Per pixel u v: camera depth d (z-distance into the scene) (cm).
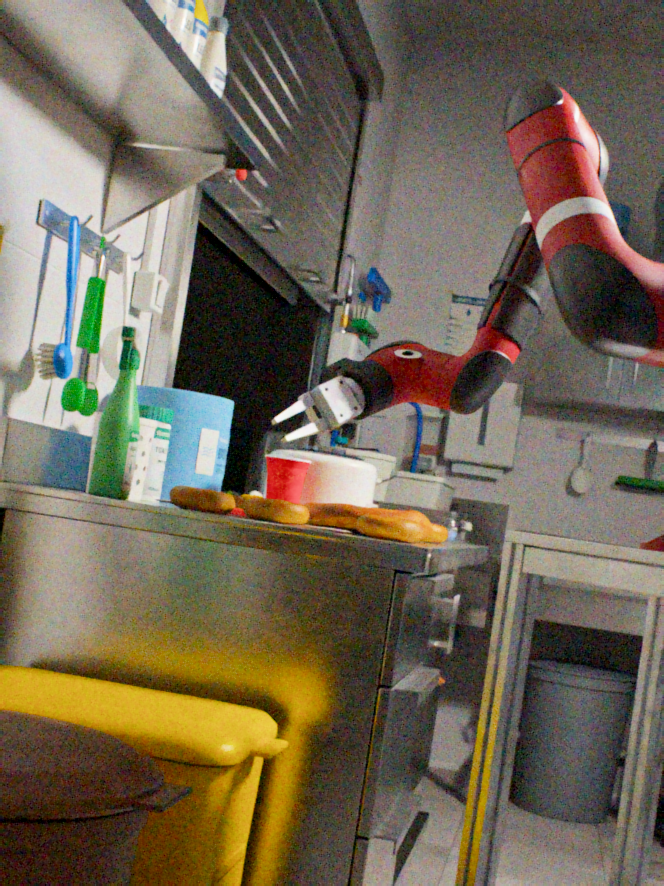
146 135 227.1
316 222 390.2
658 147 517.8
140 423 215.3
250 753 167.9
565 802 450.3
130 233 248.6
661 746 196.8
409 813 213.3
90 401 228.4
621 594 433.9
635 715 197.9
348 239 435.4
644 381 481.3
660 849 428.6
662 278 170.9
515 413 508.6
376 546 191.7
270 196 331.9
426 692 208.2
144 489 228.7
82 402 220.7
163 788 137.3
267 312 539.4
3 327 200.6
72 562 199.2
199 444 243.4
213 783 161.0
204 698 194.6
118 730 161.0
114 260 239.2
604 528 511.9
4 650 200.1
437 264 529.2
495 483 519.9
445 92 533.1
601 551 166.9
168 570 196.7
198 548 196.2
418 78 535.3
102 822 128.2
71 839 125.4
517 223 525.0
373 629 191.1
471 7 498.4
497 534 516.2
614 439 512.6
